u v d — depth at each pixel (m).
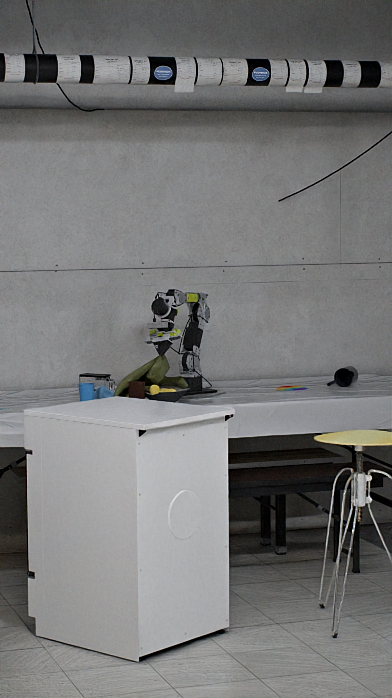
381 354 7.655
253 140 7.344
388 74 6.632
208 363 7.375
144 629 5.470
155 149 7.197
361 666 5.407
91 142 7.099
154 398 6.622
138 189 7.189
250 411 6.588
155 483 5.470
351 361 7.608
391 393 6.979
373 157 7.545
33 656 5.552
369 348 7.632
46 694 5.130
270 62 6.476
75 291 7.139
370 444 5.723
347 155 7.501
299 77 6.511
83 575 5.607
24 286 7.062
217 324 7.372
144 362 7.275
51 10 7.056
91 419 5.516
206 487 5.684
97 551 5.550
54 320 7.121
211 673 5.340
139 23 7.190
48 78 6.195
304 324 7.512
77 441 5.573
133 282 7.222
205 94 7.322
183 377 6.945
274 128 7.371
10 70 6.126
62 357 7.149
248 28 7.358
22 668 5.413
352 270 7.565
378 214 7.581
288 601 6.270
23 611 6.150
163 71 6.320
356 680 5.252
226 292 7.371
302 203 7.451
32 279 7.071
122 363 7.242
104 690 5.166
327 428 6.711
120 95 7.193
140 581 5.440
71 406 5.834
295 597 6.331
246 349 7.430
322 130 7.449
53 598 5.721
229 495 6.500
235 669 5.382
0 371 7.064
